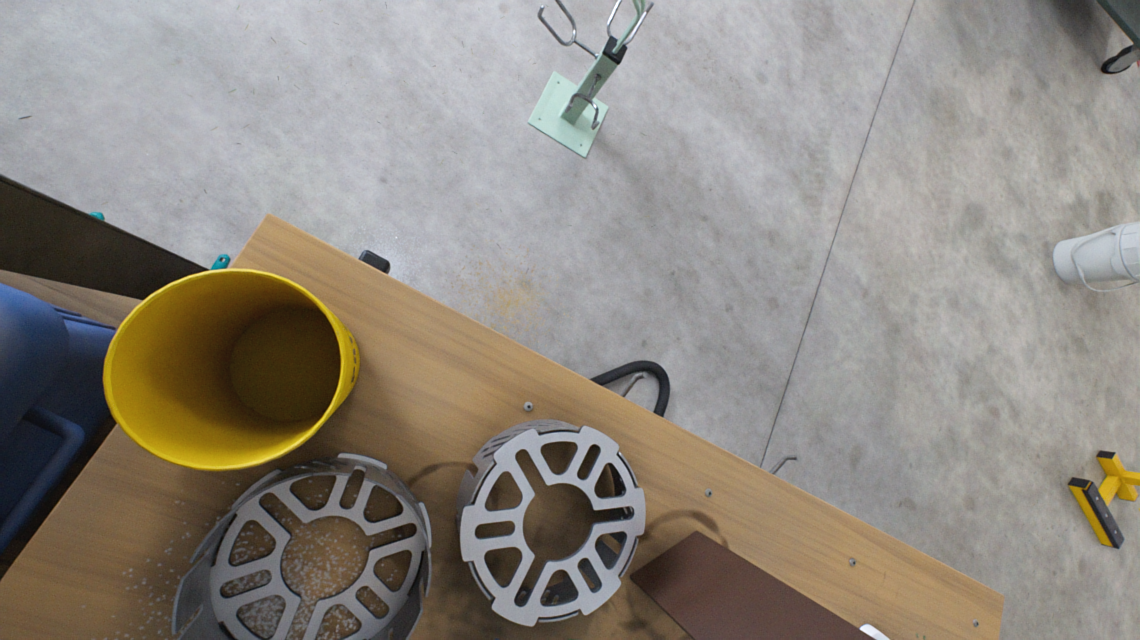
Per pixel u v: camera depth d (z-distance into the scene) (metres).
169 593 0.256
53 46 0.956
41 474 0.367
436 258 1.172
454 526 0.309
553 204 1.298
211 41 1.051
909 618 0.439
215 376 0.251
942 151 1.919
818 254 1.626
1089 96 2.337
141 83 0.998
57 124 0.944
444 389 0.316
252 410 0.271
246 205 1.040
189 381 0.222
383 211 1.140
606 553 0.327
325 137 1.111
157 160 0.993
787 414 1.506
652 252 1.392
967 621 0.464
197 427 0.205
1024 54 2.184
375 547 0.291
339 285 0.300
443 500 0.308
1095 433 2.066
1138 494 2.124
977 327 1.881
